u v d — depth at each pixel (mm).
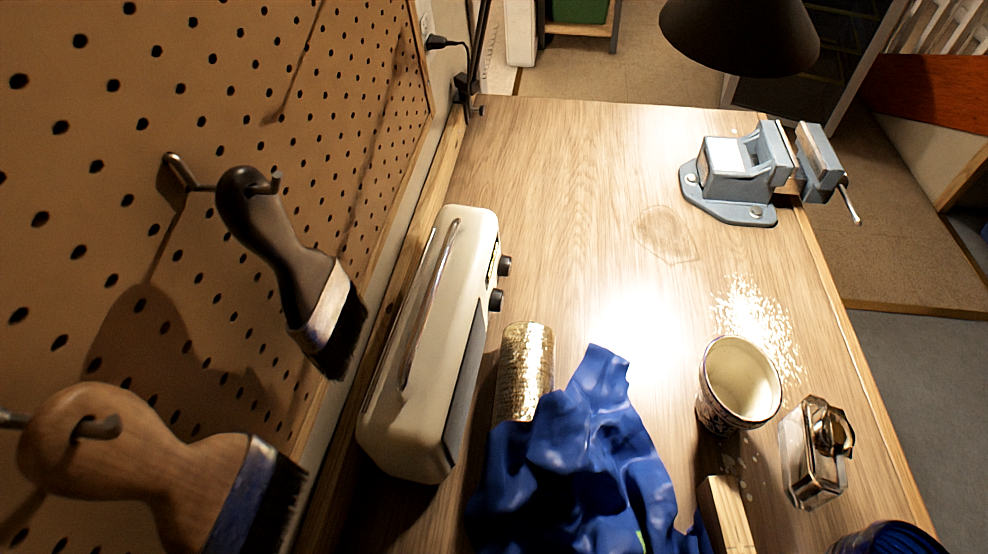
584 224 762
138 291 225
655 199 801
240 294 297
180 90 246
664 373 594
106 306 210
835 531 481
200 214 261
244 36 287
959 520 1112
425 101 646
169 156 236
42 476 158
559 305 660
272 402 337
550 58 2538
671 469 519
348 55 420
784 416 559
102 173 205
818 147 732
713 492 459
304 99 355
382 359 466
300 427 377
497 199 799
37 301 182
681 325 639
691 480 512
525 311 653
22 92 173
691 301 665
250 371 311
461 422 505
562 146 895
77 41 216
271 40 313
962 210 1792
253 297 310
